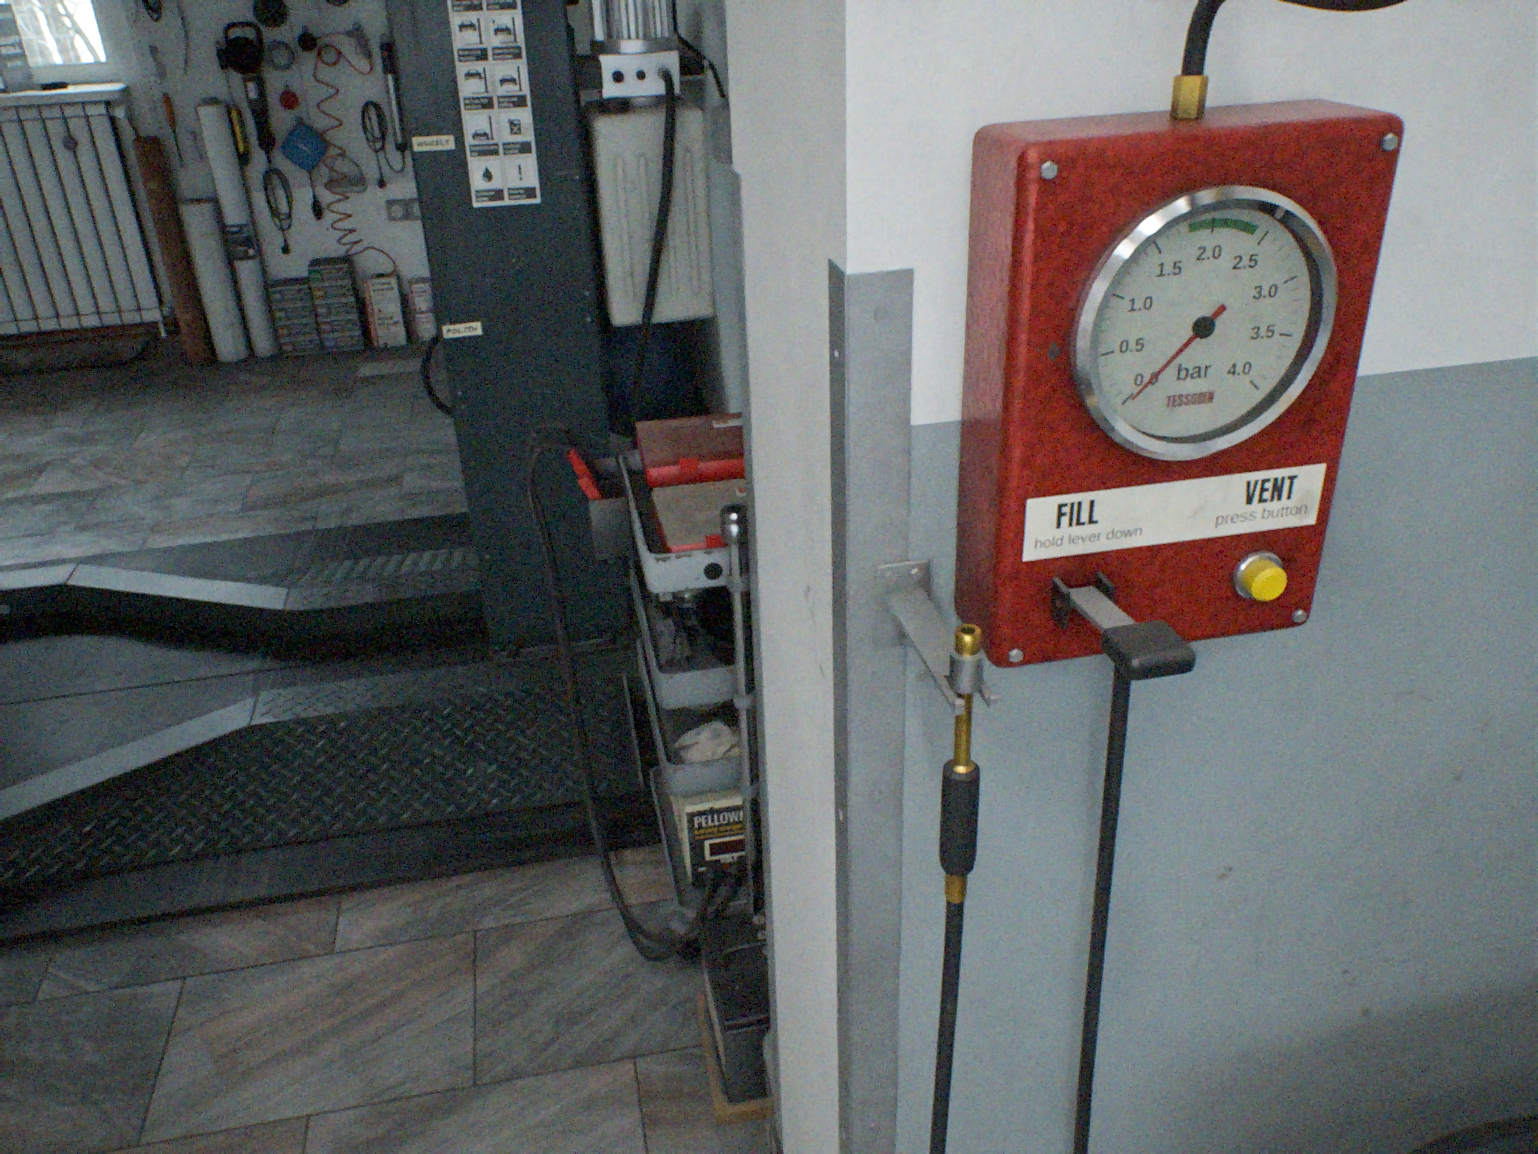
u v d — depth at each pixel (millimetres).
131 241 5143
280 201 5299
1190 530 755
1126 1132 1150
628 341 3708
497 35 2268
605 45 2417
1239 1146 1192
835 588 860
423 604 3174
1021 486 720
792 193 848
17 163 4939
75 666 3091
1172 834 987
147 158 4966
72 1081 1976
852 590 828
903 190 715
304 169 5212
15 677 3056
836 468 812
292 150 5159
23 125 4892
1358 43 724
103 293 5214
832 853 1005
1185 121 669
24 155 4932
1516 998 1166
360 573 3326
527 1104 1898
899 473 795
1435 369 835
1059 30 690
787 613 1072
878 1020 1019
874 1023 1020
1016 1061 1077
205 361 5370
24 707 2932
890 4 668
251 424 4662
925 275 740
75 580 3310
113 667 3078
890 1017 1020
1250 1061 1136
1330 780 992
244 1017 2078
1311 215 676
